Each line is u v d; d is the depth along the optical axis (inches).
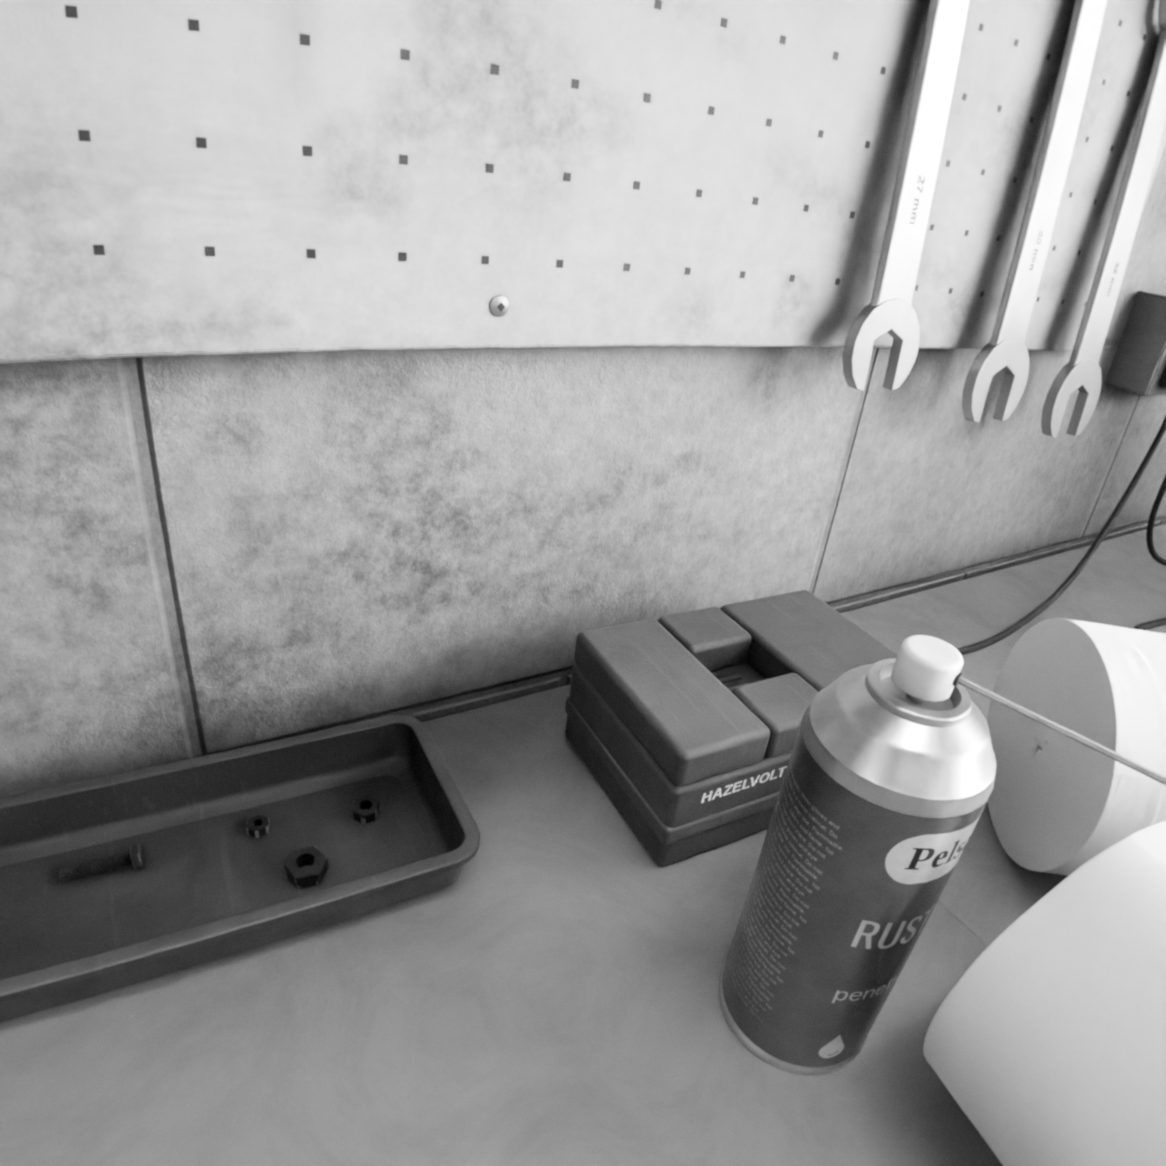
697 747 13.45
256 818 14.15
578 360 16.04
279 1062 10.55
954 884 14.93
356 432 14.29
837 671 16.12
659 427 17.97
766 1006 11.00
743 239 15.81
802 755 9.71
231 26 9.87
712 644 16.63
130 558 13.17
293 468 13.98
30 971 11.01
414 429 14.87
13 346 10.26
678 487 19.16
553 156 13.01
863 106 15.79
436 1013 11.54
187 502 13.26
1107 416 29.43
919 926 9.90
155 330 11.13
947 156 17.67
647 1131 10.30
